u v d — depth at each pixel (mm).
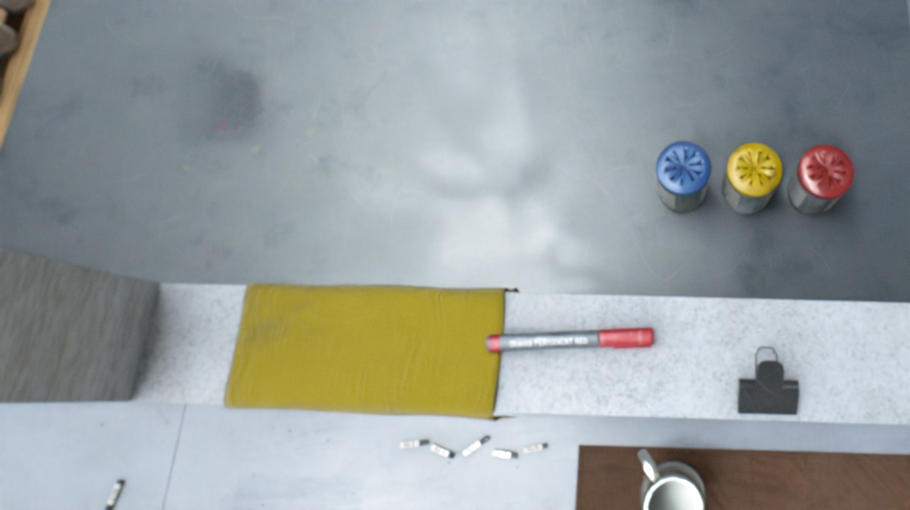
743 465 1134
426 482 1130
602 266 954
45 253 964
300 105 1029
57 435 1155
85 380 552
